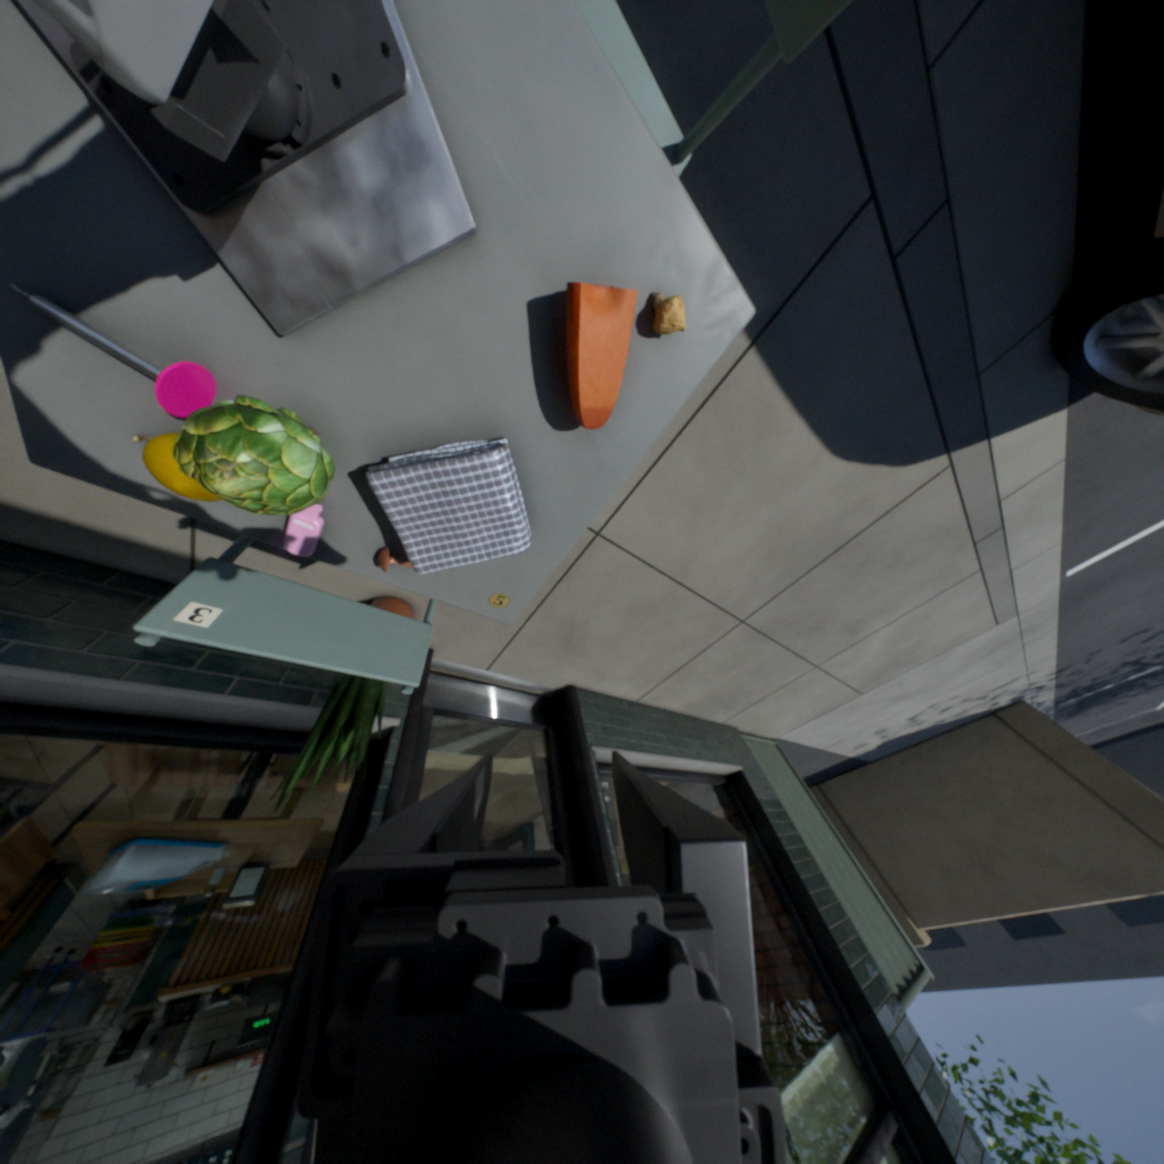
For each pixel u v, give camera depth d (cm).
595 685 224.6
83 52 19.4
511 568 53.9
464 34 22.3
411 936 6.7
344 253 27.1
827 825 314.9
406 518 38.7
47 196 23.5
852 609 218.5
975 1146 160.3
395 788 116.3
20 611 91.7
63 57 19.8
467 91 23.7
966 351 114.8
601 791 171.9
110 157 22.9
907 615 238.3
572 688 215.6
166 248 26.0
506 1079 5.6
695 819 9.9
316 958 7.3
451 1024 5.9
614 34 38.1
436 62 22.8
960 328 109.2
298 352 31.5
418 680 59.6
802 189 80.2
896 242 90.5
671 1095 5.9
